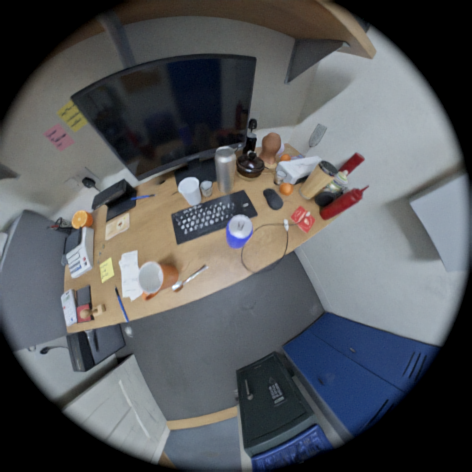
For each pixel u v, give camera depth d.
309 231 0.363
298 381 0.481
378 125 0.178
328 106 0.298
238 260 0.328
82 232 0.309
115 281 0.288
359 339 0.338
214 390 0.523
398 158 0.166
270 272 0.977
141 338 0.698
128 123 0.186
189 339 0.734
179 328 0.771
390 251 0.270
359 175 0.331
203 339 0.739
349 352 0.315
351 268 0.494
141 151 0.267
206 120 0.275
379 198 0.279
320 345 0.487
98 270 0.298
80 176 0.267
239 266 0.321
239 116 0.296
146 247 0.341
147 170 0.332
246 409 0.278
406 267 0.203
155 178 0.476
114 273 0.299
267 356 0.649
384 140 0.184
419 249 0.155
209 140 0.342
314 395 0.257
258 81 0.269
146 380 0.513
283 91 0.318
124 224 0.369
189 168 0.455
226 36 0.125
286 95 0.337
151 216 0.390
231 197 0.400
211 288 0.295
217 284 0.300
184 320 0.804
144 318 0.783
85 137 0.195
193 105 0.222
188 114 0.239
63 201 0.281
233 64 0.153
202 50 0.149
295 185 0.452
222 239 0.354
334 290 0.656
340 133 0.323
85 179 0.277
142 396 0.379
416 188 0.140
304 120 0.443
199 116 0.256
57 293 0.219
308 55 0.152
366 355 0.234
